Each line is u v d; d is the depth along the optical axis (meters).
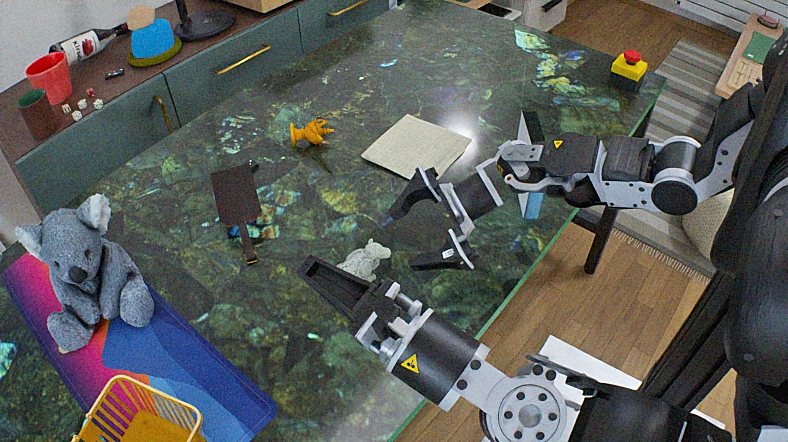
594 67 1.226
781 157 0.288
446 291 0.774
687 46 2.897
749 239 0.233
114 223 0.886
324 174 0.961
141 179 0.968
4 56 1.129
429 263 0.706
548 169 0.649
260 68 1.369
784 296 0.206
